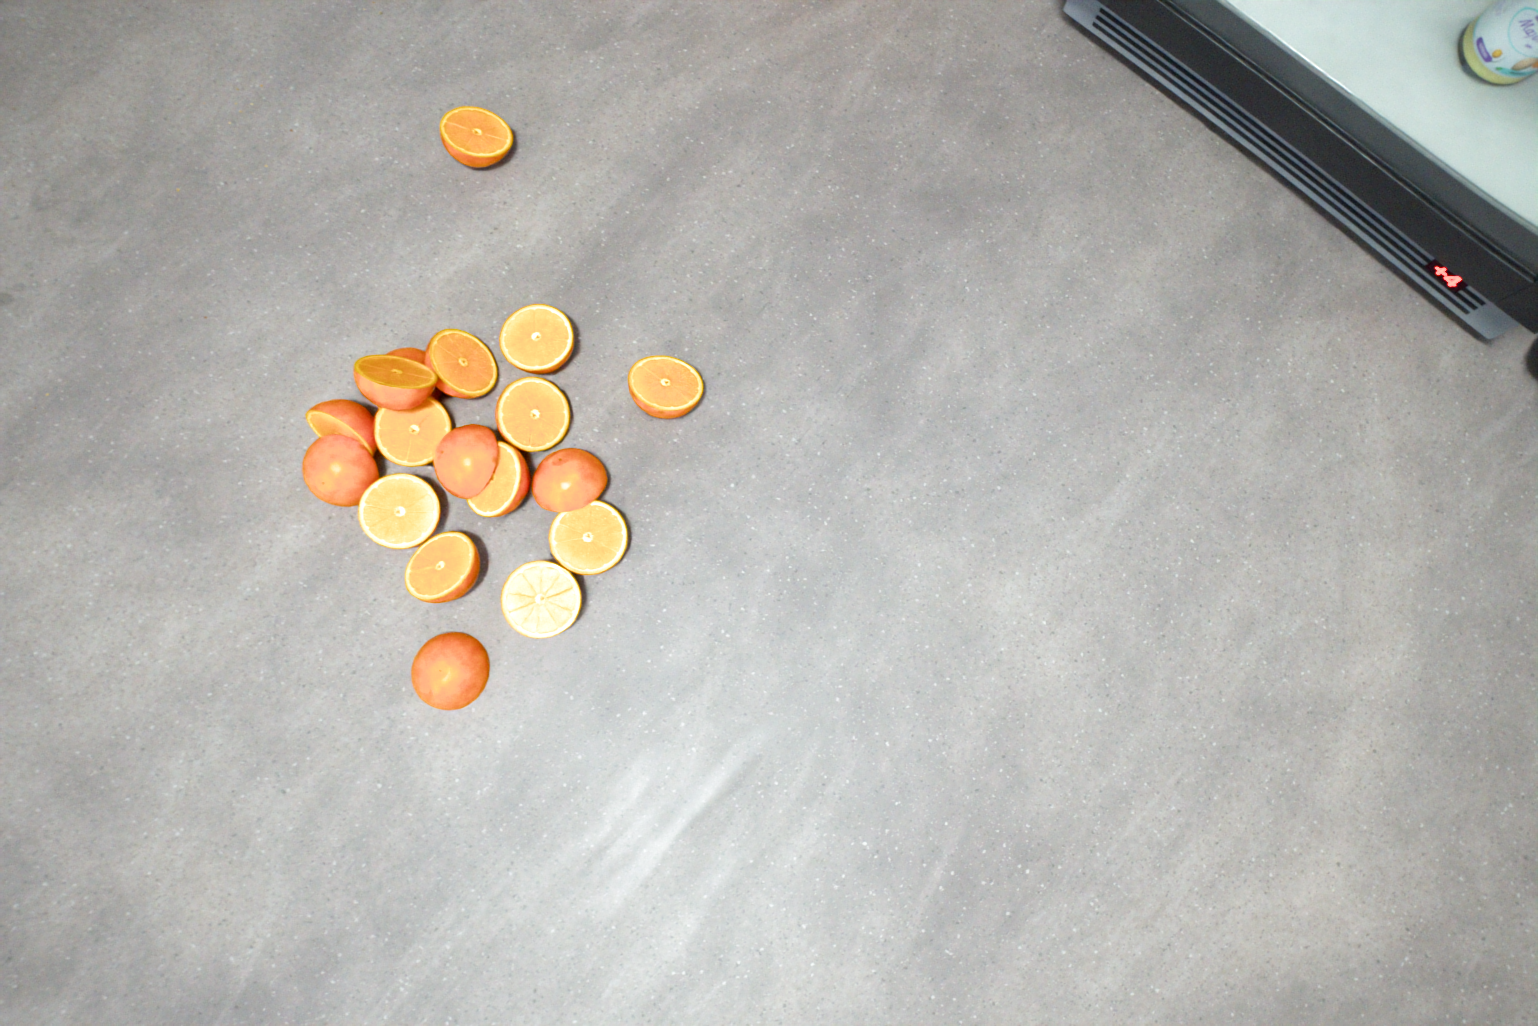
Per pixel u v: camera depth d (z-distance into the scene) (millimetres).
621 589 986
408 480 966
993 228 1075
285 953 909
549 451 1015
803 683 970
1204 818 949
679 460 1015
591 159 1084
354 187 1073
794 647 977
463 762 949
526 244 1062
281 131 1086
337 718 955
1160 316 1057
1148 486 1018
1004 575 996
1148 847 943
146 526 991
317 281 1049
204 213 1064
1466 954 926
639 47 1114
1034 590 993
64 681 957
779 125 1097
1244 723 969
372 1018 898
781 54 1115
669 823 941
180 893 917
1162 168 1094
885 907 928
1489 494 1023
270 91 1097
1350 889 936
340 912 918
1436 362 1053
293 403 1020
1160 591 995
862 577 993
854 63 1115
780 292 1056
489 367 1018
